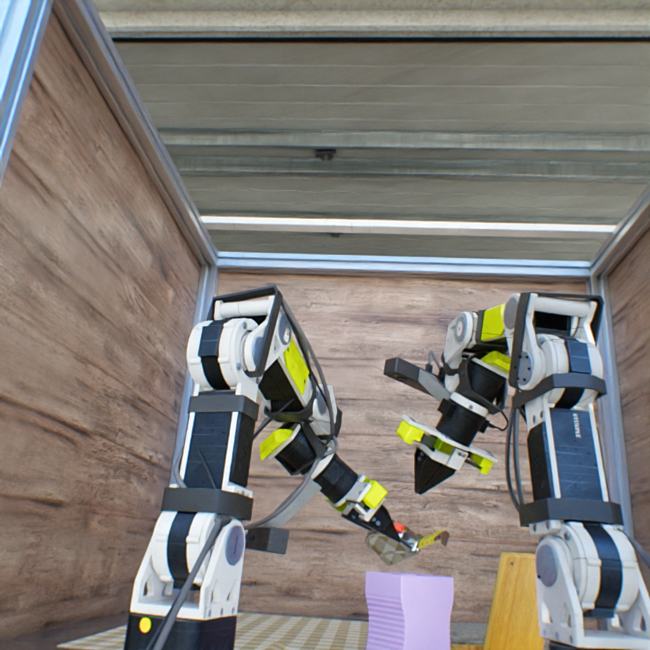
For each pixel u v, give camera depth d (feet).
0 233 2.442
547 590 1.853
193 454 2.081
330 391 2.881
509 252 8.720
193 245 4.868
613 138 6.141
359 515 2.761
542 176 6.701
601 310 2.222
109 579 3.583
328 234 8.538
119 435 3.651
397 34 4.555
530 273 4.994
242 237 8.775
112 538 3.604
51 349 2.855
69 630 2.924
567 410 2.085
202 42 5.060
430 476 2.857
